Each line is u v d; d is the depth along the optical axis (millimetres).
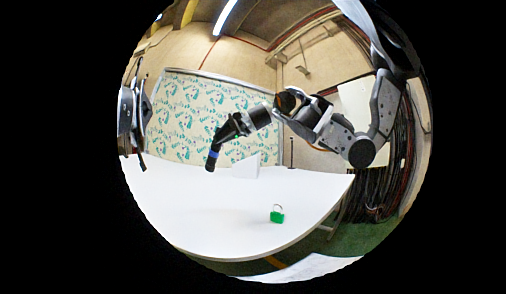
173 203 101
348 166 736
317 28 1471
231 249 51
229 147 843
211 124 773
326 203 257
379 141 101
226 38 1689
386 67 70
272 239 111
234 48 1827
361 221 336
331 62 1281
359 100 730
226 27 1419
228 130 206
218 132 201
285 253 260
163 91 455
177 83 565
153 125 372
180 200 142
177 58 944
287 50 2312
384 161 428
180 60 1008
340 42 1079
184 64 1090
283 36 1926
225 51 1678
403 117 327
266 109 229
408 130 242
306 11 1265
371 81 597
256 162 607
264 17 1607
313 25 1110
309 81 1644
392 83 67
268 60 2252
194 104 687
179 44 871
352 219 471
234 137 263
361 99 711
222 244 58
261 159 1016
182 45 943
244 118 200
